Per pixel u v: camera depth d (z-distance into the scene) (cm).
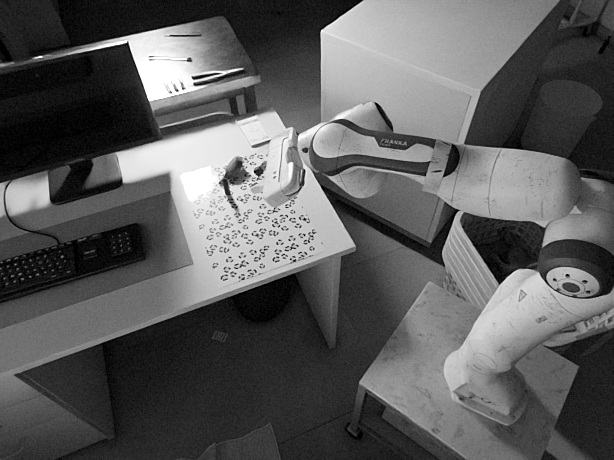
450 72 145.6
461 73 145.2
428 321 132.6
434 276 208.0
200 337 190.7
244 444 164.5
